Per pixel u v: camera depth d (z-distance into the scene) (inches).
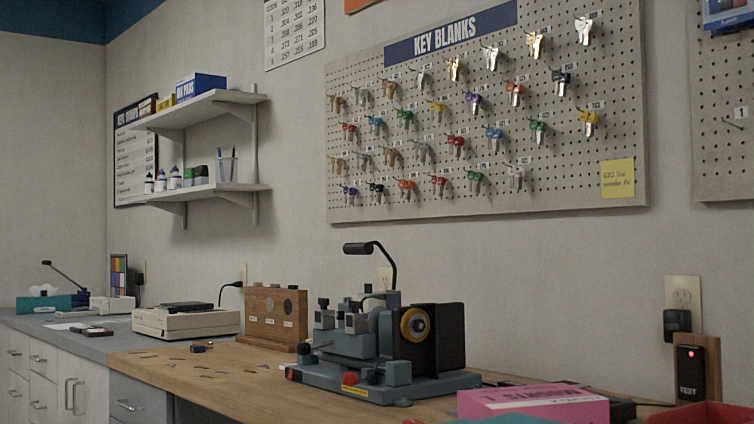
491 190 68.10
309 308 95.01
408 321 56.96
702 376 45.86
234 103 105.39
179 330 93.98
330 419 50.86
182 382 66.35
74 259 160.69
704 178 51.55
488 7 68.66
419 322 57.13
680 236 53.76
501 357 67.90
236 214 112.28
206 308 100.04
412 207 77.29
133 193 148.79
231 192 104.51
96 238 163.66
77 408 95.21
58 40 160.69
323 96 92.84
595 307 59.65
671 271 54.31
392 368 55.29
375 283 83.62
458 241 72.69
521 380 63.71
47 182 158.08
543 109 63.24
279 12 101.77
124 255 144.41
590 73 59.37
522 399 41.55
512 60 66.18
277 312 86.54
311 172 94.96
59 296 138.46
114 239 159.97
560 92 60.44
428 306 58.87
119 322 118.35
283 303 85.42
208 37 121.29
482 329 69.90
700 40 52.69
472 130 70.20
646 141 55.70
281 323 85.75
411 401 54.53
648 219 55.88
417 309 57.53
